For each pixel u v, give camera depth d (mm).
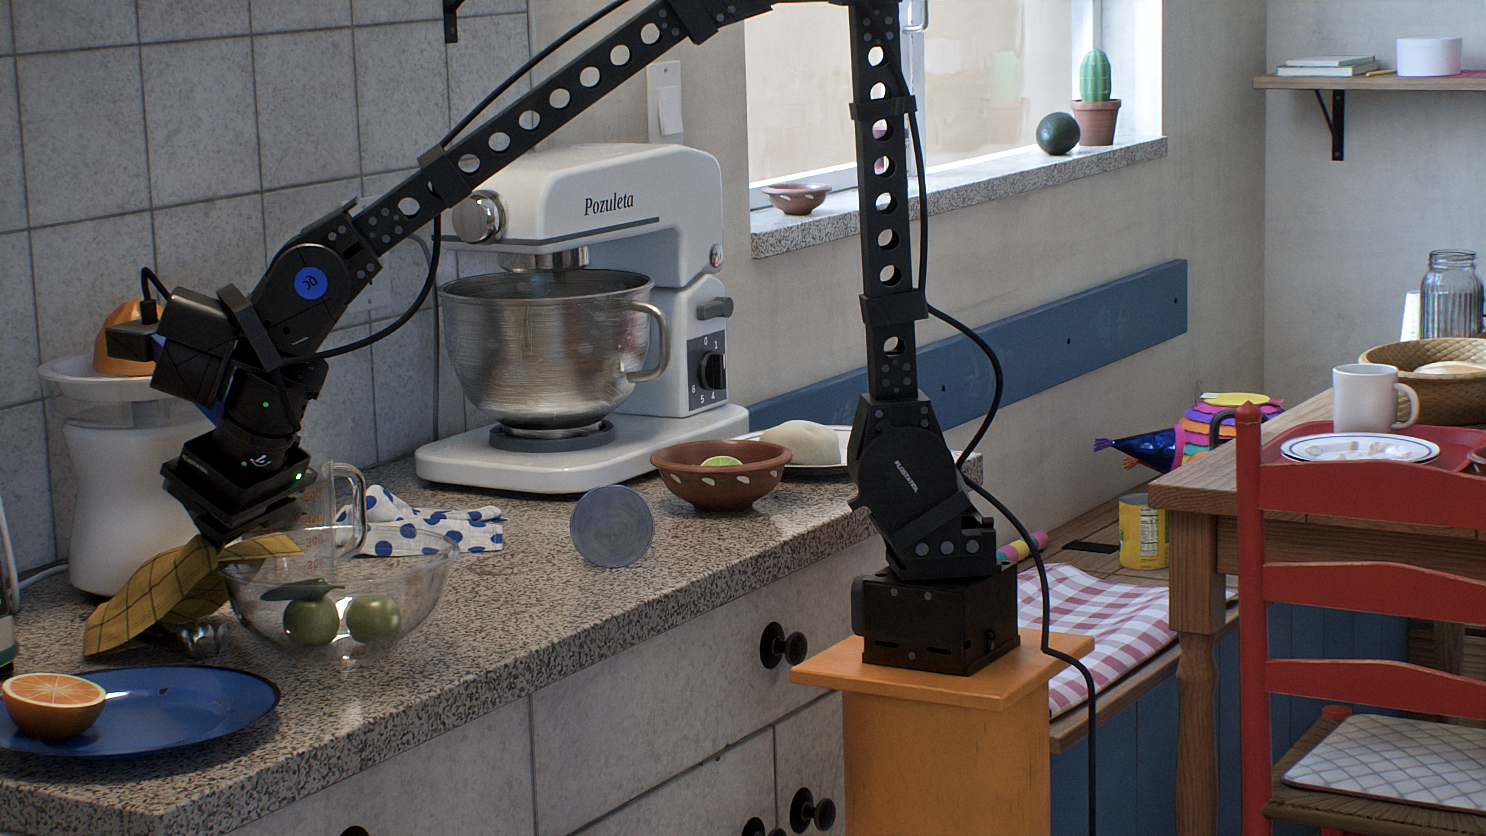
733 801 2332
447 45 2725
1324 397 3660
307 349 1857
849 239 3514
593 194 2525
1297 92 4828
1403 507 2747
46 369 2154
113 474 2130
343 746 1798
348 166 2602
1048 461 4131
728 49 3213
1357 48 4755
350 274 1862
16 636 2069
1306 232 4867
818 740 2461
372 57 2622
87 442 2127
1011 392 3936
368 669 1947
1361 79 4548
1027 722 1950
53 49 2253
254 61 2472
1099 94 4273
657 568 2220
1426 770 2946
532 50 2851
